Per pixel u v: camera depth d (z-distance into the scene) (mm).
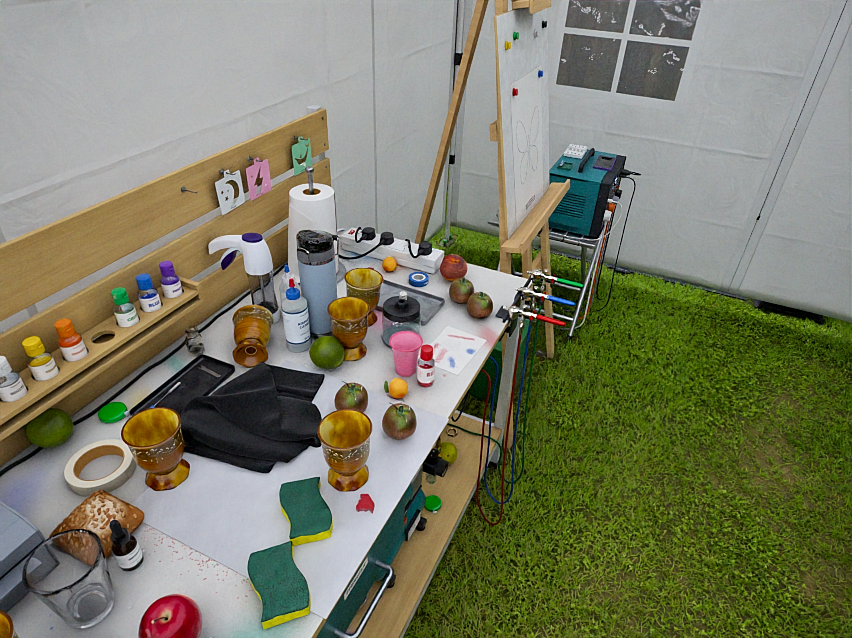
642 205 2764
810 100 2265
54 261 974
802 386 2401
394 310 1258
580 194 2237
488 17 2624
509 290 1518
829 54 2166
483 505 1862
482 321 1398
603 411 2216
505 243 1672
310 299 1248
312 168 1377
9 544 772
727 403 2276
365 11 1976
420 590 1415
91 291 1055
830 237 2489
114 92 1216
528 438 2094
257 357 1228
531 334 2633
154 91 1304
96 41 1150
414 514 1472
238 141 1591
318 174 1617
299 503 920
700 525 1829
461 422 1887
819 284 2608
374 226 2487
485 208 3143
